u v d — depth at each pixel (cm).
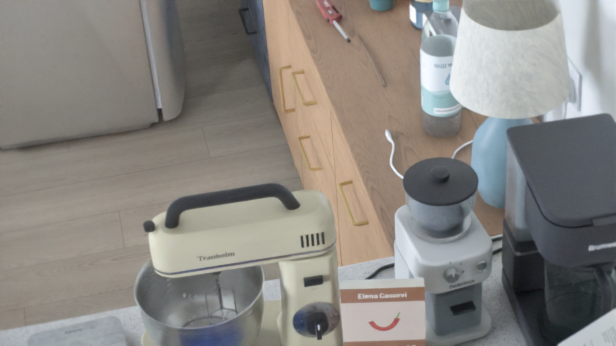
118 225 389.2
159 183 404.4
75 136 425.9
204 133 424.1
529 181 195.2
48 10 392.9
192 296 217.5
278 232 195.7
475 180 203.6
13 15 391.8
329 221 197.4
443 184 202.8
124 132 427.5
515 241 211.6
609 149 199.5
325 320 205.1
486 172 250.2
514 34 226.9
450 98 269.1
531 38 227.6
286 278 202.0
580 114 256.9
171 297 215.7
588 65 247.1
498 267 228.8
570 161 197.7
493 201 254.6
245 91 442.1
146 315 199.5
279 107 386.5
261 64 428.7
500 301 221.9
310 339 209.4
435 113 271.5
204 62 458.4
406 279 198.8
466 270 204.8
